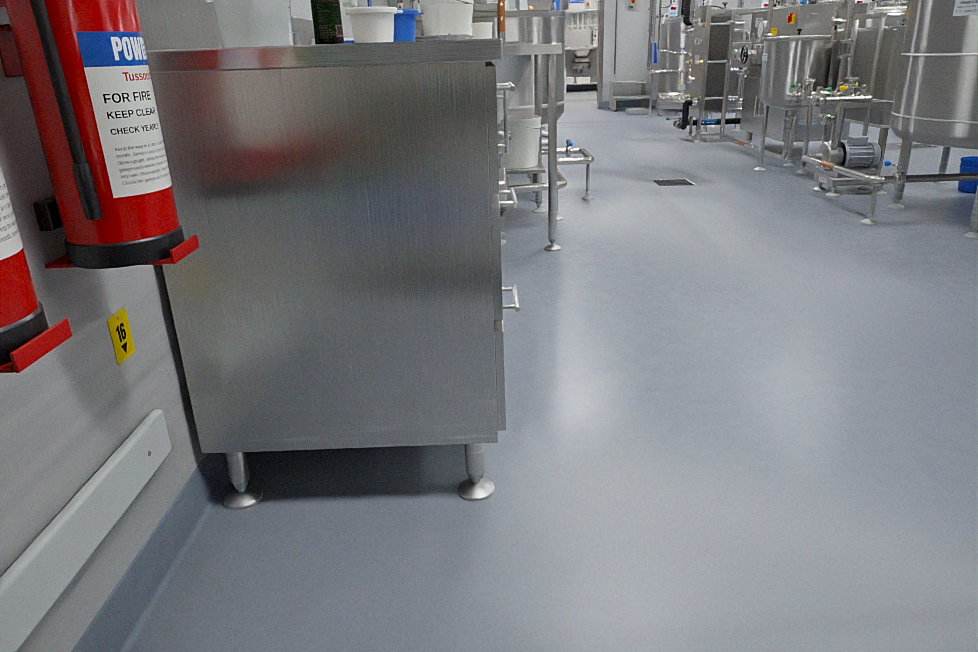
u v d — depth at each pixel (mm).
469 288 1295
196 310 1302
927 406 1780
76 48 843
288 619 1175
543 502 1455
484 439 1412
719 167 5296
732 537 1333
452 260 1275
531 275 2919
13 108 913
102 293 1107
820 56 4638
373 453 1656
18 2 824
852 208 3877
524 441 1684
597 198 4359
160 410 1232
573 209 4085
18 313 656
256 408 1378
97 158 888
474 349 1340
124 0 875
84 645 1019
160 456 1220
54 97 858
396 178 1220
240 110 1175
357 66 1153
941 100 3164
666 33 9466
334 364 1346
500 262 1282
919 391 1856
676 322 2373
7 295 643
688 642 1103
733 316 2408
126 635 1134
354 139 1195
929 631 1108
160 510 1273
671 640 1108
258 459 1647
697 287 2706
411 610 1185
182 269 1273
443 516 1422
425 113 1182
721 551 1298
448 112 1182
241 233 1251
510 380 1998
